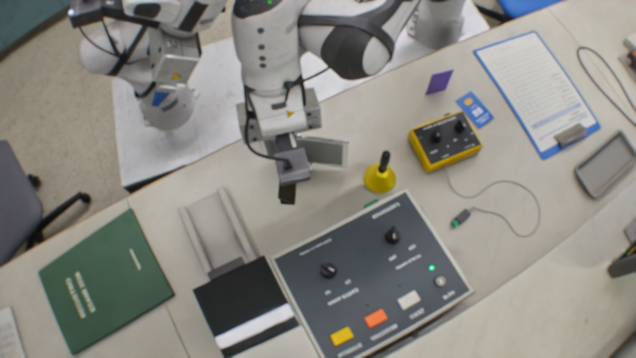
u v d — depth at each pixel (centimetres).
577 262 68.0
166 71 50.6
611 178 87.6
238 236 82.5
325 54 54.6
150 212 87.4
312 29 54.9
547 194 87.5
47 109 186.6
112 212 87.4
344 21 51.7
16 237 114.2
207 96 120.4
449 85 97.9
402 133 93.3
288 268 76.3
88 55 82.7
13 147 179.1
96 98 187.6
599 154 90.6
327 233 79.0
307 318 71.5
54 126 182.7
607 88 98.1
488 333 64.3
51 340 76.0
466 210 84.8
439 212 86.7
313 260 76.7
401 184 89.0
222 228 85.7
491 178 89.2
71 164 174.8
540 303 65.7
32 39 206.3
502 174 89.5
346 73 54.9
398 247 76.5
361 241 77.7
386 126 94.0
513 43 102.4
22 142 180.0
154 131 116.7
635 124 93.5
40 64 198.3
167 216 87.1
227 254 83.8
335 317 71.2
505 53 101.1
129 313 77.7
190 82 121.3
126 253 82.4
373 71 55.4
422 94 97.0
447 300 70.8
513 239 84.1
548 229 84.6
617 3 111.2
